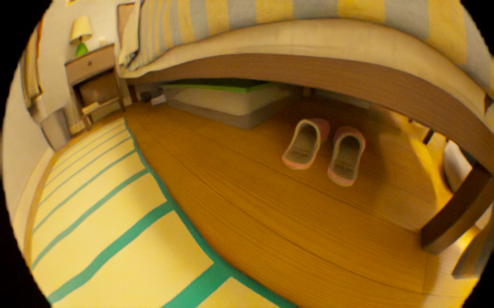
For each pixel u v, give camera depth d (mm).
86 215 183
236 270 161
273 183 304
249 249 193
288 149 368
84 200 215
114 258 137
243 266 171
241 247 196
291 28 131
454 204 85
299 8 94
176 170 337
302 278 152
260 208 255
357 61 113
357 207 240
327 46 122
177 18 176
